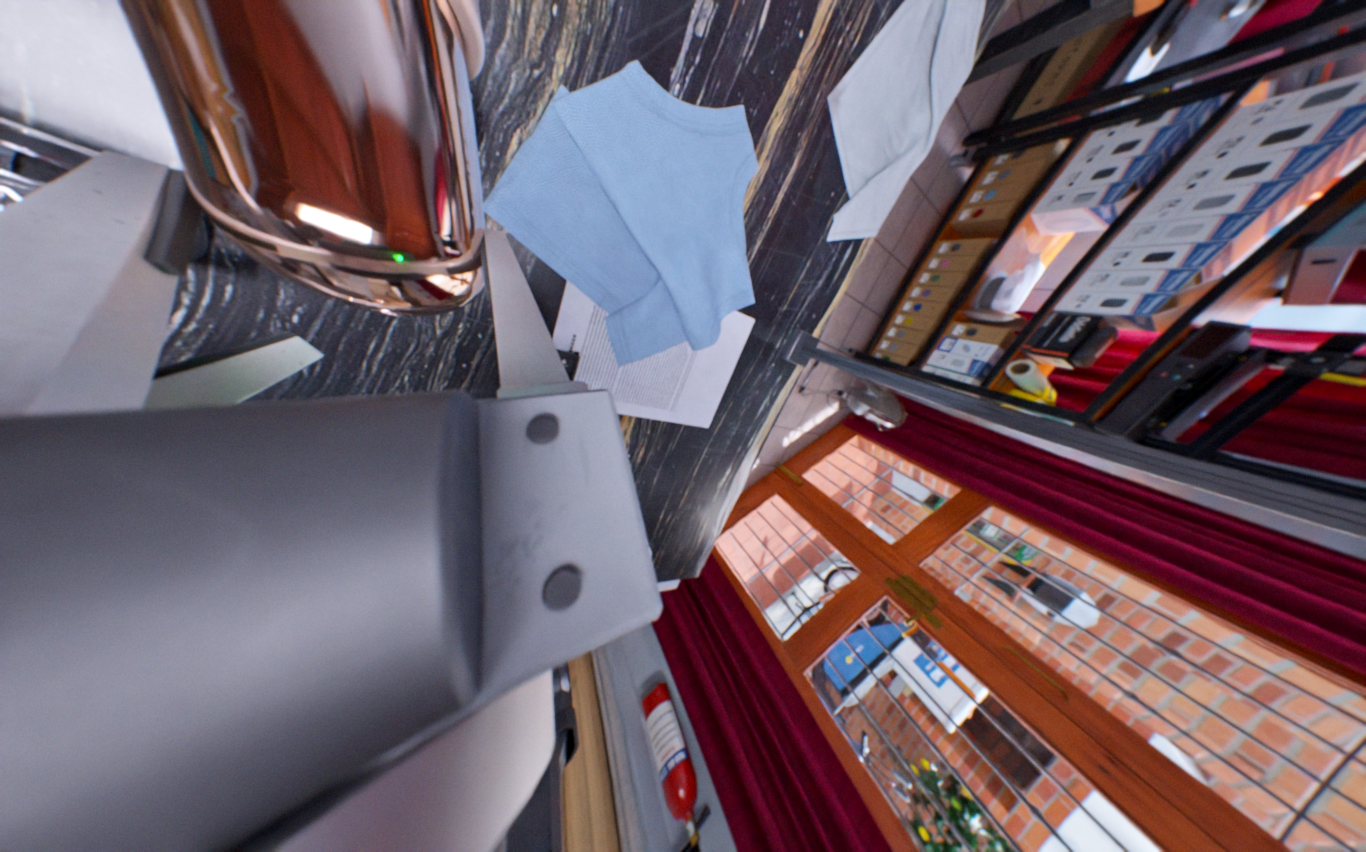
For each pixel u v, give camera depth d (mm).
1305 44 1276
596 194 360
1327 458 1416
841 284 599
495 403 67
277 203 88
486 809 50
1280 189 1200
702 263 444
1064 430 342
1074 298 1410
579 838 1491
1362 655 1168
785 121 429
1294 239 1164
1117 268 1356
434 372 362
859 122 478
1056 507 1573
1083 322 1379
